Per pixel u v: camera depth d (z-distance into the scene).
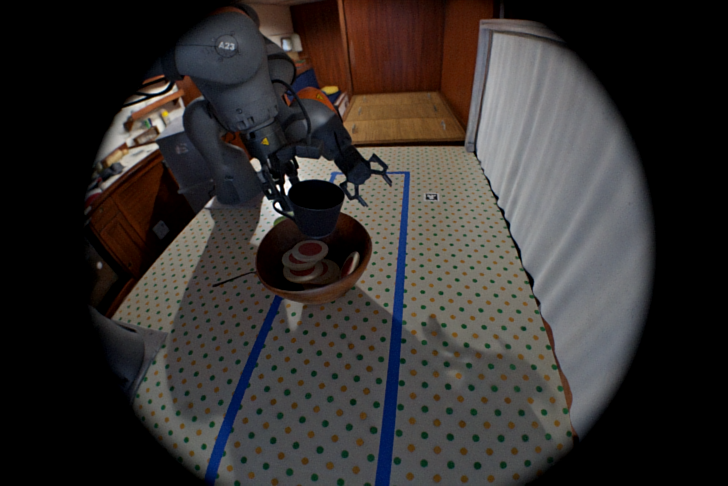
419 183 1.123
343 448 0.448
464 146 1.375
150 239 1.756
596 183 0.425
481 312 0.639
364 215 0.980
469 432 0.449
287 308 0.694
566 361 0.495
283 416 0.495
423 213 0.961
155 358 0.597
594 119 0.414
